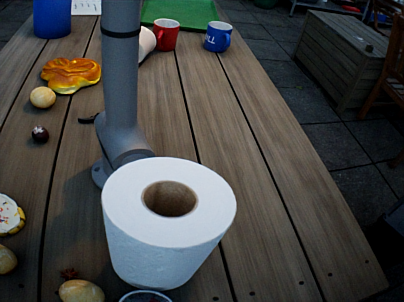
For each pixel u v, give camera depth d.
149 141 0.620
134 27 0.361
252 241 0.410
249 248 0.396
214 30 1.023
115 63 0.375
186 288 0.311
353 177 1.485
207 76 0.906
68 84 0.706
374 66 1.920
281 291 0.307
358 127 1.961
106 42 0.365
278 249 0.394
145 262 0.227
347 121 2.032
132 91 0.407
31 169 0.478
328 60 2.304
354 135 1.870
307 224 0.447
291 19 4.070
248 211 0.475
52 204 0.418
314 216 0.466
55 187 0.455
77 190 0.462
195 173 0.289
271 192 0.523
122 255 0.244
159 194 0.284
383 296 0.675
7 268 0.247
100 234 0.386
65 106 0.674
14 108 0.624
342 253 0.375
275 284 0.322
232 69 0.967
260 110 0.782
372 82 1.994
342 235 0.416
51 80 0.709
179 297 0.293
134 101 0.420
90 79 0.756
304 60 2.660
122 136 0.430
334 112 2.117
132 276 0.272
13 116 0.599
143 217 0.228
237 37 1.216
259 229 0.436
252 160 0.606
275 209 0.482
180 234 0.216
